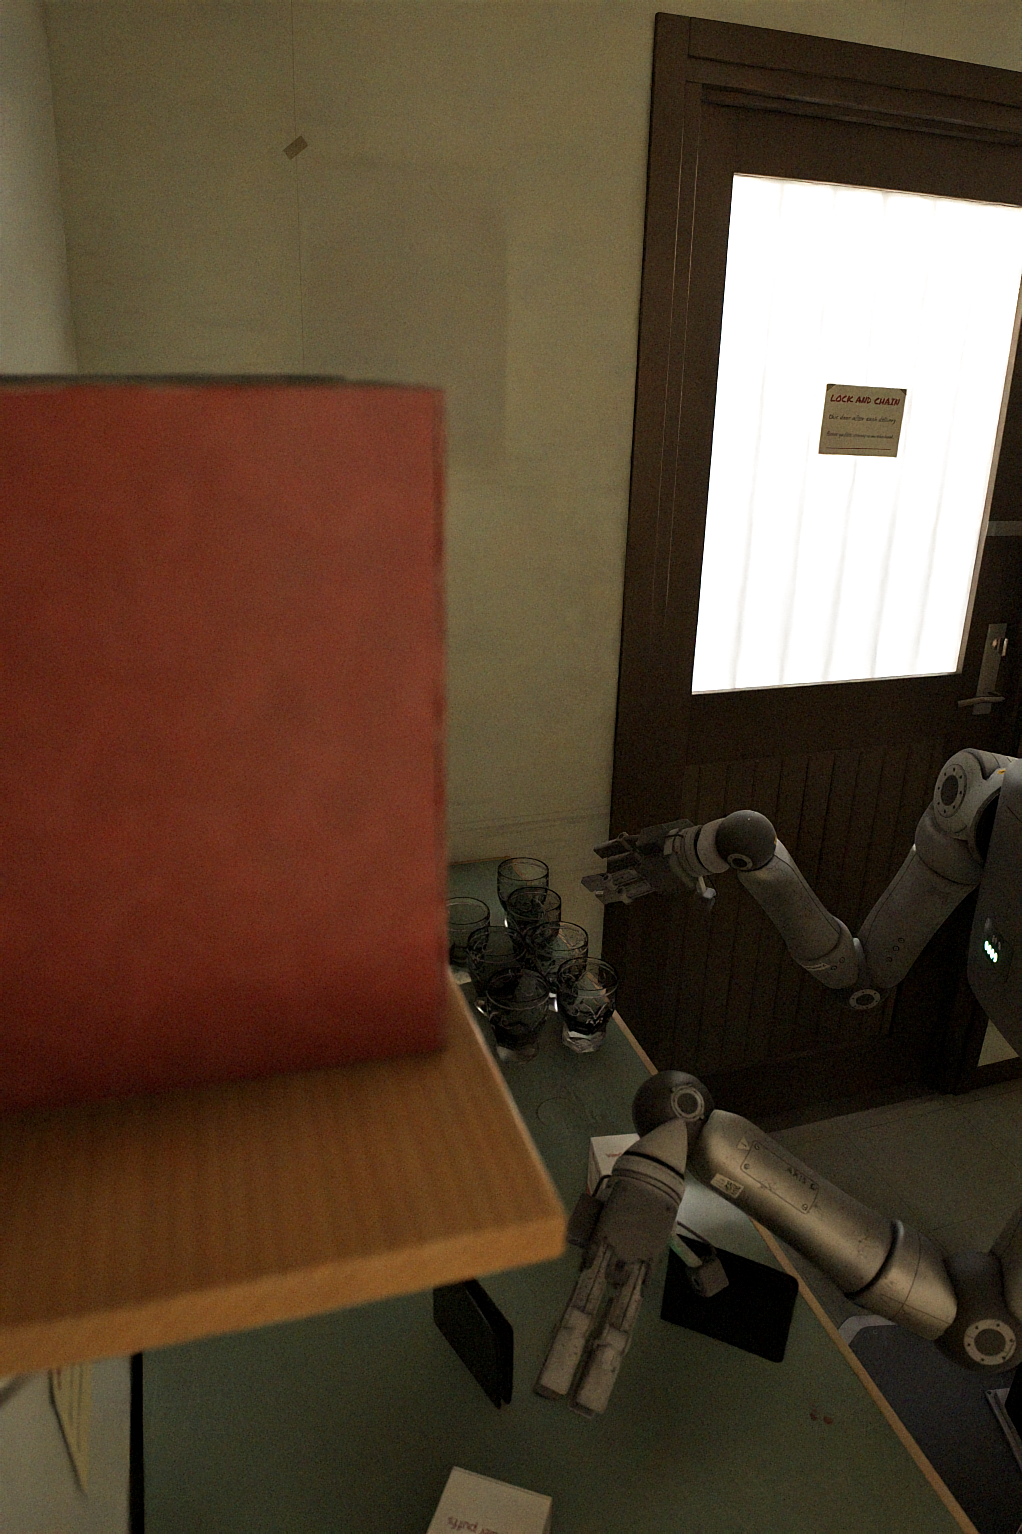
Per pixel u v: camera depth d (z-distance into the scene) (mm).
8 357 758
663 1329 910
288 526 303
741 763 1982
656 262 1510
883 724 2037
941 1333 835
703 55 1422
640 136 1450
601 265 1500
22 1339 269
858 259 1691
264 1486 766
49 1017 337
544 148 1418
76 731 306
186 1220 307
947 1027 2377
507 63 1364
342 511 306
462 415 1519
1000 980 1062
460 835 1773
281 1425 814
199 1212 310
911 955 1331
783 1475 783
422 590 322
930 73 1527
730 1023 2221
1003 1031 1058
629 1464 791
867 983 1365
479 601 1632
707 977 2148
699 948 2117
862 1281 847
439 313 1457
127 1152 333
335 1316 915
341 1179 325
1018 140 1646
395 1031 379
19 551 284
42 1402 516
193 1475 772
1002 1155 2237
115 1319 276
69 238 1285
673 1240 846
